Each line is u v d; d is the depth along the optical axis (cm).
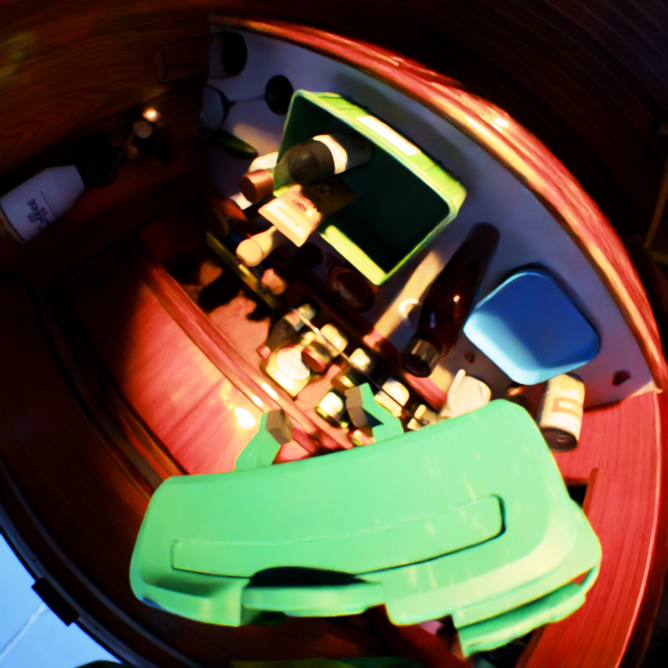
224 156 48.2
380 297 50.3
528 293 29.8
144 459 33.1
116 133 27.5
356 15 39.0
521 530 5.4
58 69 11.6
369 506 8.0
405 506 7.6
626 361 23.6
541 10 30.5
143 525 8.4
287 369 68.2
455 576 5.1
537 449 7.3
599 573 12.7
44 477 16.2
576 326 27.1
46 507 14.3
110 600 12.1
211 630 16.4
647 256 46.1
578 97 45.2
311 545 7.4
